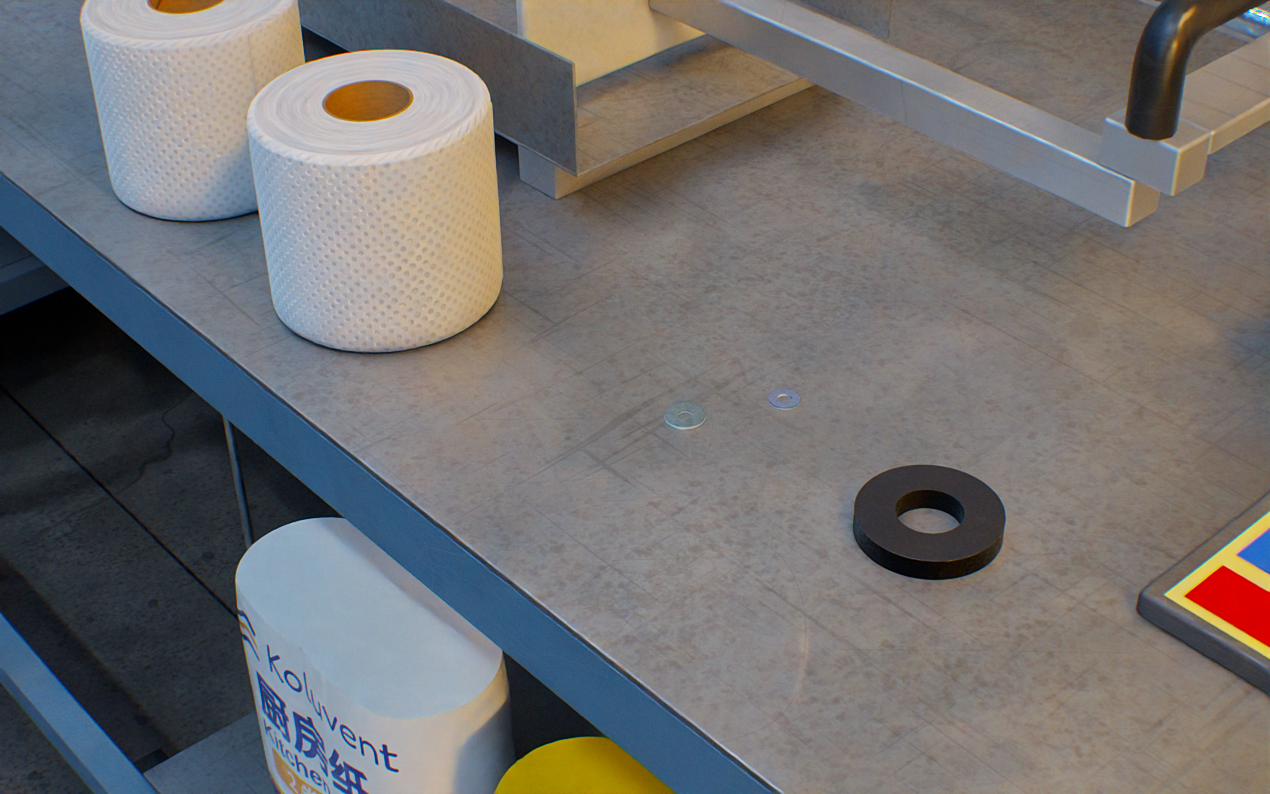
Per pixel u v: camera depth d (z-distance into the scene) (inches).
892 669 26.70
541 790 43.10
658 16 39.62
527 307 34.51
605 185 38.07
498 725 46.75
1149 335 33.31
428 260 32.52
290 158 31.38
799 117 40.26
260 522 79.33
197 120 35.93
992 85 41.32
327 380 32.79
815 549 28.85
